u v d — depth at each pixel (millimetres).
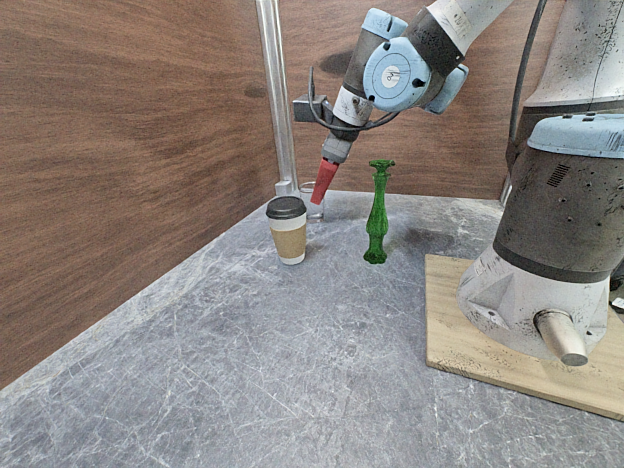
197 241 472
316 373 246
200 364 264
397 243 451
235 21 491
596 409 197
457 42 215
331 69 583
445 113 544
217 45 457
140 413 225
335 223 541
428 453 186
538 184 199
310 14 546
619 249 188
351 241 468
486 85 497
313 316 312
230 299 350
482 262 269
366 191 701
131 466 191
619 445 182
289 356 265
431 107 331
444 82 302
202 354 274
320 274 386
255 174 620
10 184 242
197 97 431
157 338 298
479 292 262
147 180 367
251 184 610
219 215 519
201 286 380
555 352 195
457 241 443
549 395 207
